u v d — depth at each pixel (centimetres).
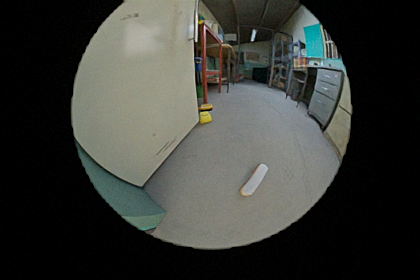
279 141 31.6
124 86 8.6
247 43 305.8
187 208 9.5
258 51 306.1
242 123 49.6
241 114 59.8
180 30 15.8
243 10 68.6
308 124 36.7
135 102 12.0
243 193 13.5
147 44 9.6
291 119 48.4
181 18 12.7
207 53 118.8
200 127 46.9
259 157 26.4
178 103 26.9
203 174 22.1
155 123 18.5
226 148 33.1
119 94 7.8
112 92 6.1
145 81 13.3
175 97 24.8
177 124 28.2
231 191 15.6
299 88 92.1
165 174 19.8
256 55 323.2
